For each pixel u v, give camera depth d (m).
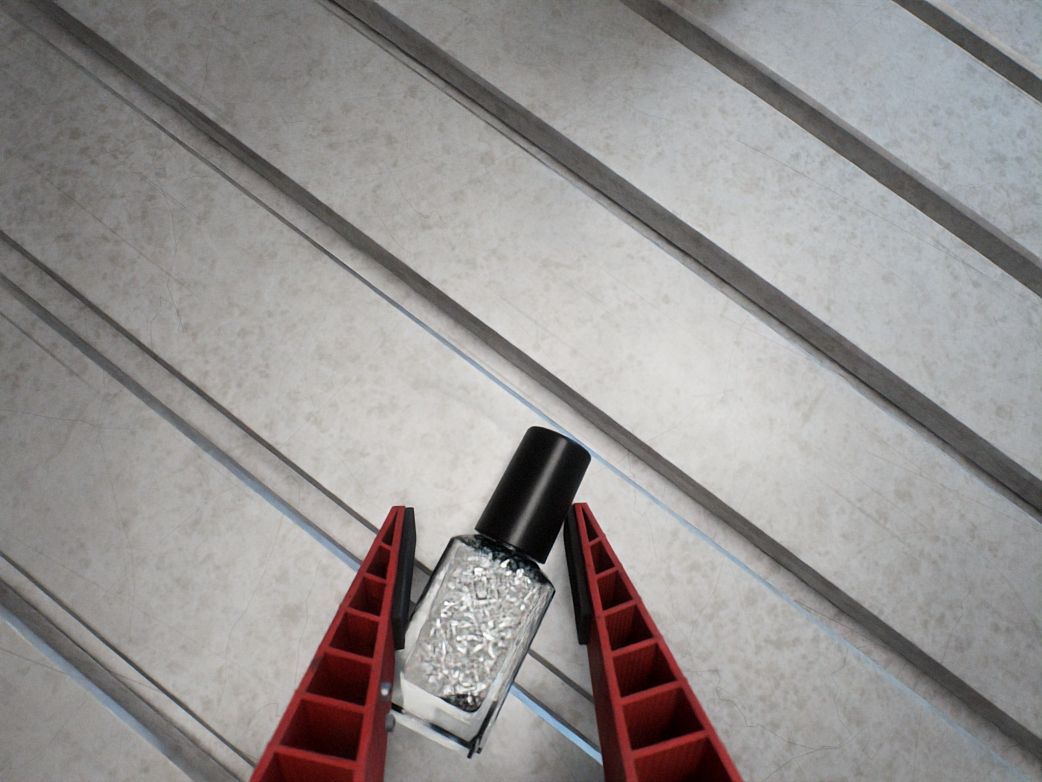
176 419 0.171
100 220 0.179
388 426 0.173
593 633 0.134
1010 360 0.189
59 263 0.176
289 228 0.182
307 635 0.162
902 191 0.207
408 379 0.176
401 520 0.155
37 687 0.155
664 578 0.170
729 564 0.172
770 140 0.198
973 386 0.187
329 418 0.173
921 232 0.195
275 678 0.159
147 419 0.169
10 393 0.168
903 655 0.181
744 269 0.190
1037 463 0.184
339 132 0.189
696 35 0.209
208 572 0.163
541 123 0.195
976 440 0.185
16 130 0.182
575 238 0.187
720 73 0.201
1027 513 0.193
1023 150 0.204
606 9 0.203
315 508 0.180
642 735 0.123
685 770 0.114
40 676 0.156
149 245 0.178
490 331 0.181
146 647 0.159
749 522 0.175
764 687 0.167
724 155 0.196
